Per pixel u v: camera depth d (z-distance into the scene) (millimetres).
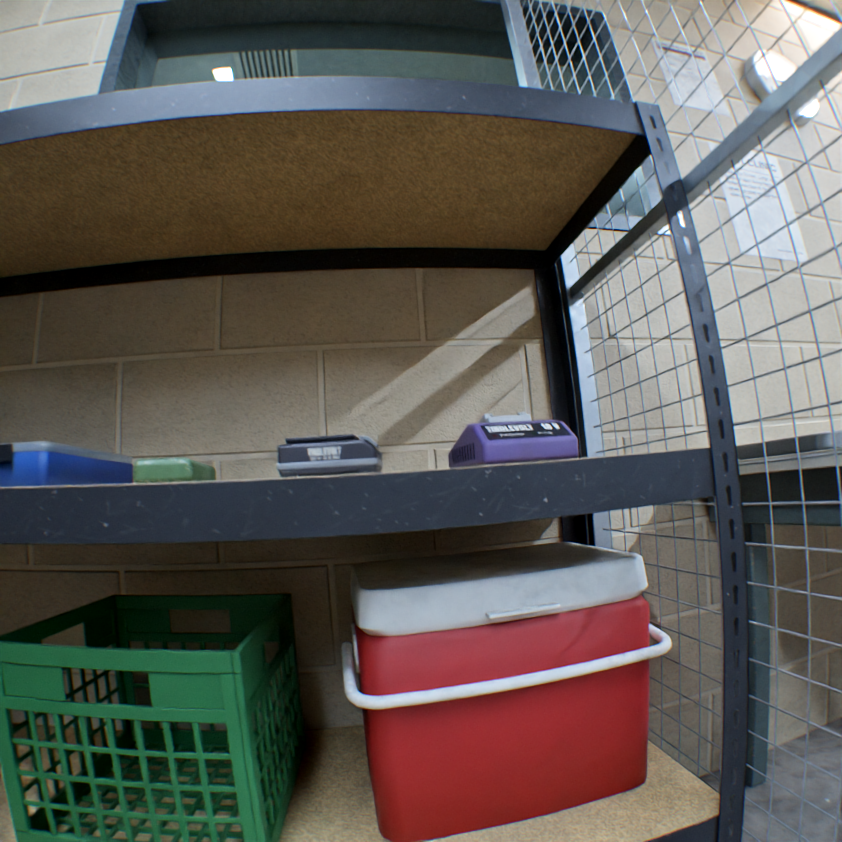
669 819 473
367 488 467
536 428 617
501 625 559
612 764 549
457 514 475
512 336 1007
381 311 978
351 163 702
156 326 913
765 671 867
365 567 729
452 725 526
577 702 553
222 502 447
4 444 482
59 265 870
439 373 974
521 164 727
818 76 359
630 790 550
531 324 1017
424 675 529
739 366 1079
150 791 442
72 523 423
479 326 1000
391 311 981
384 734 514
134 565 844
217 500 447
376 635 540
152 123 552
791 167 1232
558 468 495
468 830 508
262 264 949
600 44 1205
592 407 954
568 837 477
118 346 897
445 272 1009
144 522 434
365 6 1158
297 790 619
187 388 904
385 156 692
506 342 1007
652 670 939
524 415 667
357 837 510
